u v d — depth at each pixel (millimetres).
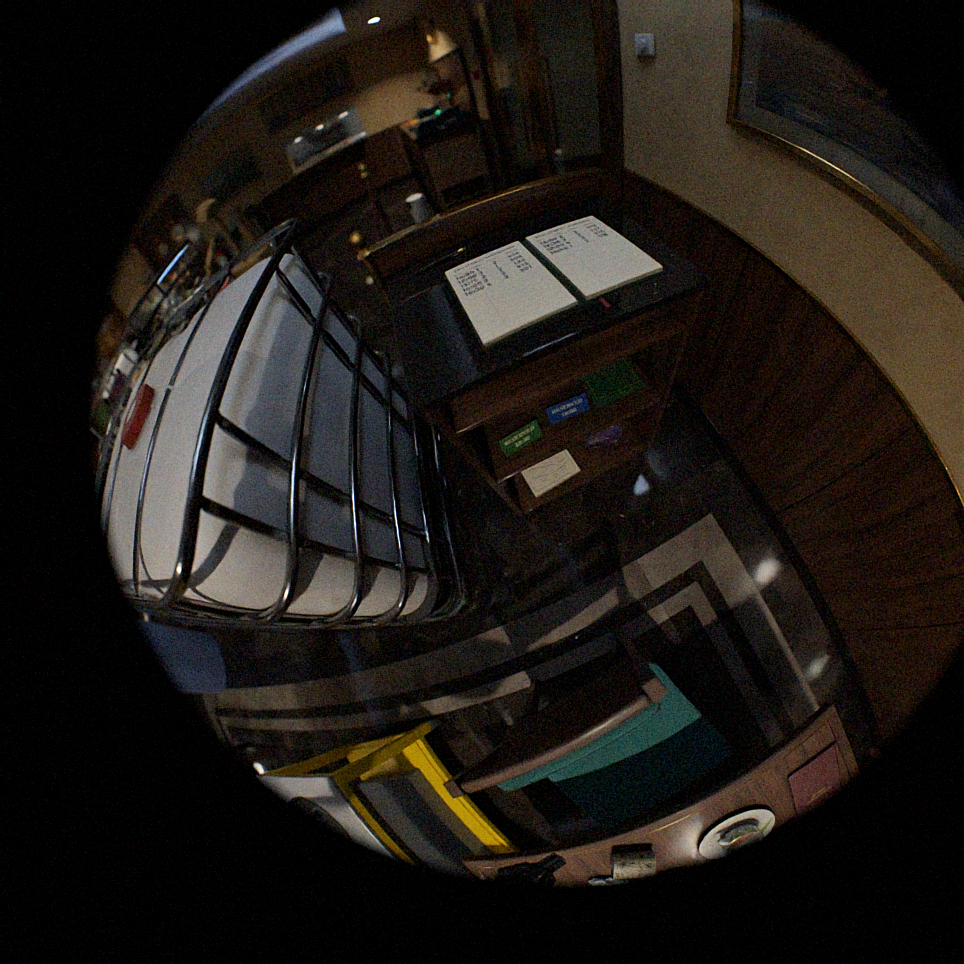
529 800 749
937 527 417
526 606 1208
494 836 526
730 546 1225
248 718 807
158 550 249
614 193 1192
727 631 1056
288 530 446
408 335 628
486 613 1203
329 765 761
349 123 4311
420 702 1008
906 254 347
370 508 769
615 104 828
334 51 1570
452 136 2113
